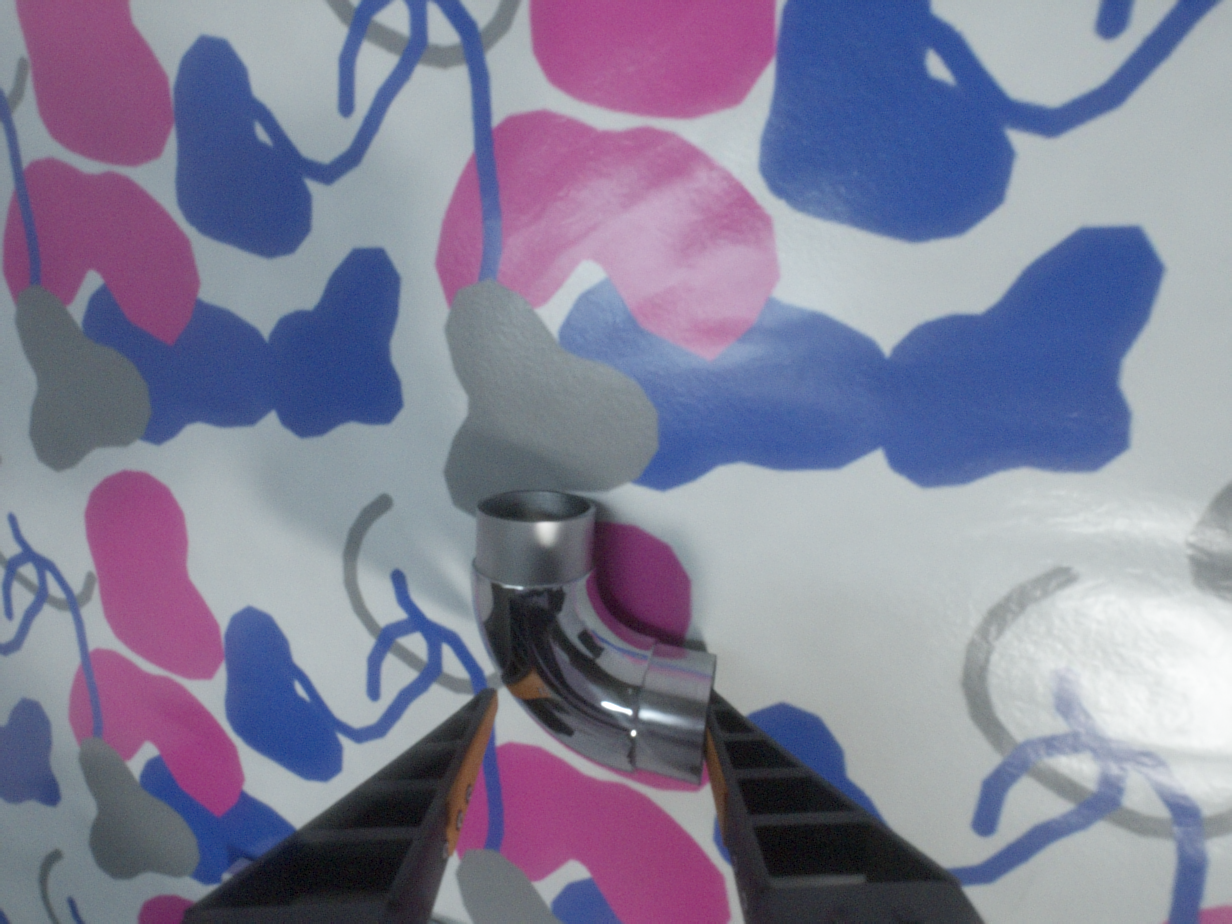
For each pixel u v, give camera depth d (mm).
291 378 219
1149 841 161
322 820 120
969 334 154
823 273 162
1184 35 133
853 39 151
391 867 115
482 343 194
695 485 182
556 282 184
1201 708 153
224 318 223
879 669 175
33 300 251
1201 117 134
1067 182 143
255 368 223
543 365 190
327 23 192
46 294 248
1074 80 140
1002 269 150
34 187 240
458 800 133
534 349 190
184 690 263
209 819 272
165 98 215
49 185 238
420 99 187
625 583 194
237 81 205
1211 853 158
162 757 275
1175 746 156
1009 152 146
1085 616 157
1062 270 146
